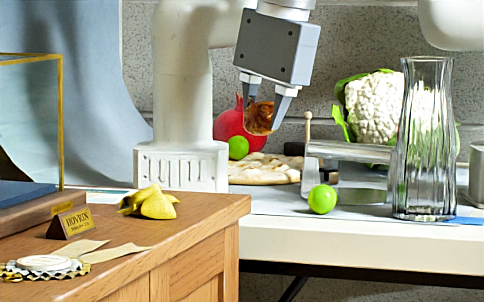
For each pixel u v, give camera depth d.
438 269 1.619
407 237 1.626
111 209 1.503
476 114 2.238
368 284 2.327
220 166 1.799
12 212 1.358
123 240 1.332
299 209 1.786
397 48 2.264
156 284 1.347
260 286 2.385
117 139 2.170
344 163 2.210
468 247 1.605
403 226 1.678
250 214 1.754
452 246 1.611
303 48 1.675
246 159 2.153
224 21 1.838
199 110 1.816
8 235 1.343
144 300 1.317
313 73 2.312
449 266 1.615
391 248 1.633
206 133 1.829
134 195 1.494
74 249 1.280
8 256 1.256
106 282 1.192
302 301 2.366
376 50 2.275
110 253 1.262
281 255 1.675
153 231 1.378
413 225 1.685
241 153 2.114
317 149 1.894
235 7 1.859
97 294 1.174
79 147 2.041
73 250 1.277
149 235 1.358
